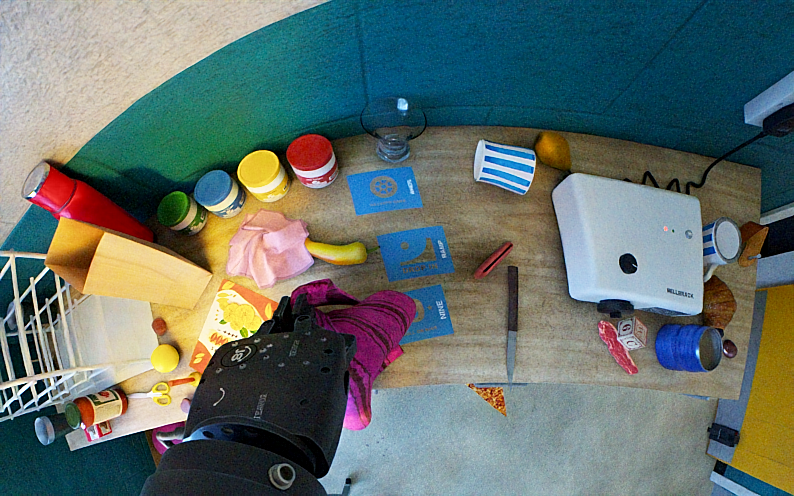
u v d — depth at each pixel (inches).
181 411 25.95
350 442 56.59
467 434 48.30
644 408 30.49
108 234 9.59
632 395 30.98
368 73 5.11
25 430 34.95
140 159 9.92
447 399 46.78
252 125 9.29
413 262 14.94
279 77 5.53
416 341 17.57
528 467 46.44
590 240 7.31
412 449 53.23
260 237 16.37
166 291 16.92
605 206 5.55
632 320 9.24
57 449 41.09
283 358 6.32
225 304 19.94
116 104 4.92
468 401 45.58
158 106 6.03
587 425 38.05
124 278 13.01
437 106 6.74
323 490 5.25
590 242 7.39
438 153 9.85
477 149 8.21
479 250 12.92
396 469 56.12
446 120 7.81
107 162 8.98
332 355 6.16
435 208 12.39
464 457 50.41
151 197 14.68
